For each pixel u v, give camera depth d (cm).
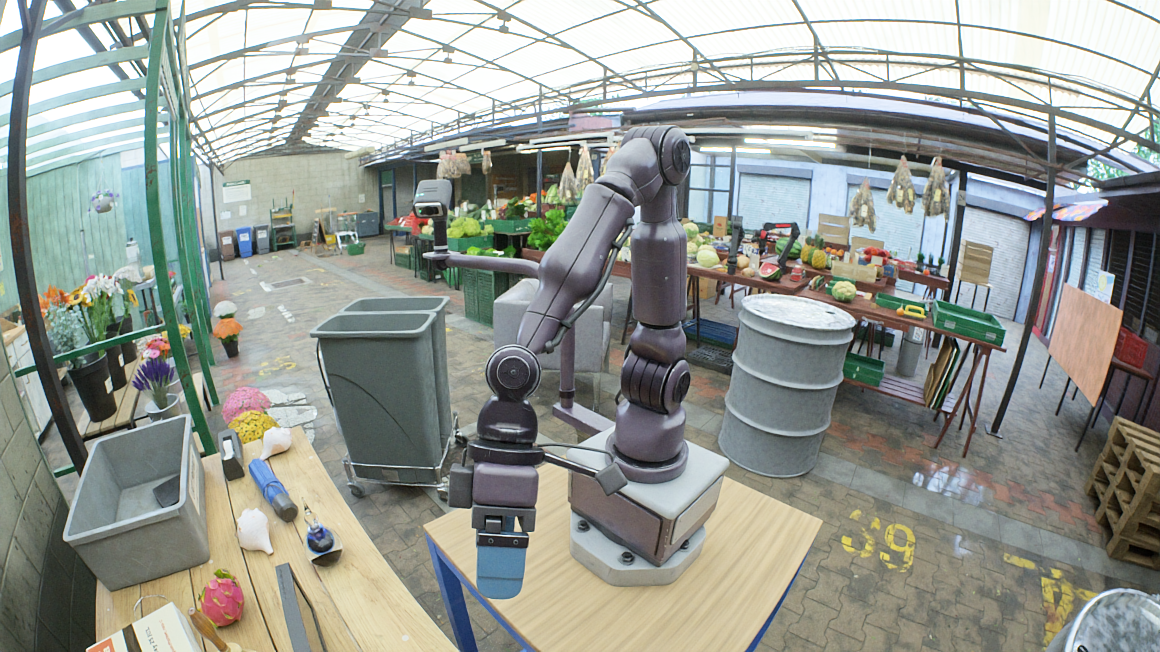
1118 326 130.9
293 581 46.1
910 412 260.1
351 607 53.4
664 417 57.0
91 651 22.4
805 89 357.3
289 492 76.9
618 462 58.9
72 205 234.0
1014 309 535.8
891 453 214.6
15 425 63.0
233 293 592.9
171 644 32.1
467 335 410.7
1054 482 149.2
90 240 263.4
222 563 54.6
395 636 49.9
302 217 1171.2
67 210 230.0
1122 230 184.4
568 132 431.3
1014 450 192.4
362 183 1290.6
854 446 226.2
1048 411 231.5
